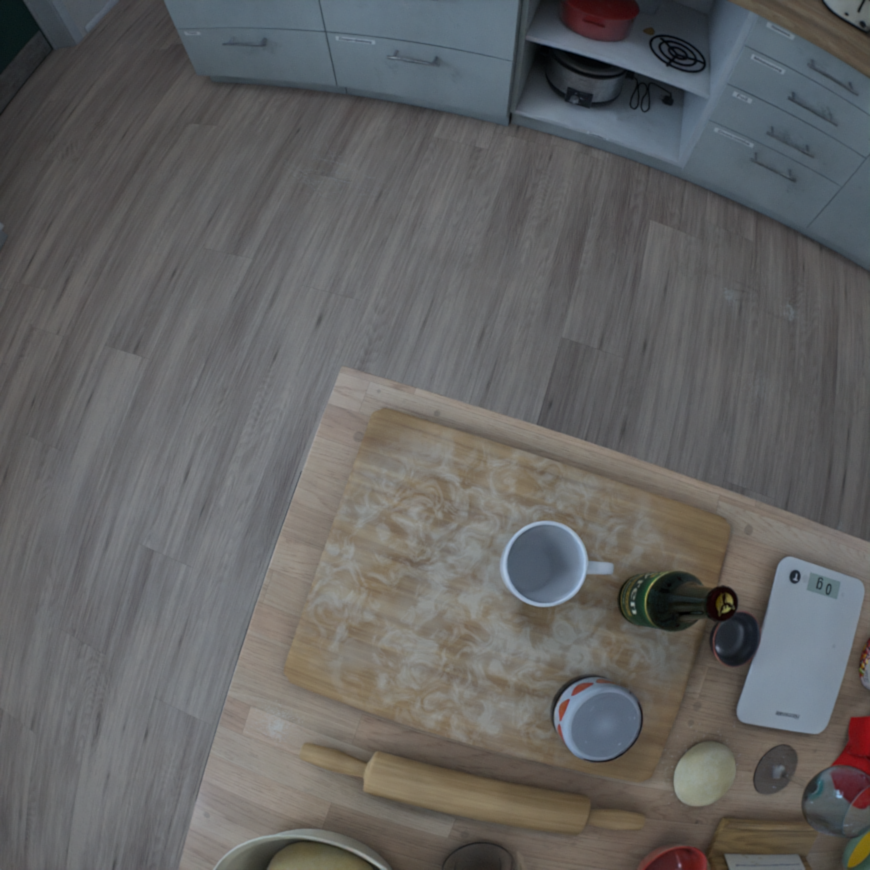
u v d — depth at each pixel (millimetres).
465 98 1713
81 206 1892
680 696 626
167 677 1536
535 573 660
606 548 668
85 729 1504
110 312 1781
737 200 1764
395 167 1840
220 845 623
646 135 1709
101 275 1815
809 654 623
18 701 1524
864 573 655
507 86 1598
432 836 621
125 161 1924
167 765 1479
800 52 996
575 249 1749
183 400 1702
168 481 1653
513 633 654
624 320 1695
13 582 1608
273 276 1772
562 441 715
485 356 1688
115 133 1966
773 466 1583
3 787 1454
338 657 656
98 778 1469
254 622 685
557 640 649
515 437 718
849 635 623
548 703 634
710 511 688
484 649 651
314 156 1867
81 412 1713
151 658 1548
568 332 1693
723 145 1488
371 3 1386
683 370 1656
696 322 1686
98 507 1647
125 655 1552
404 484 694
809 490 1561
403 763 609
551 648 648
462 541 678
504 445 700
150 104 1988
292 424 1671
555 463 692
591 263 1738
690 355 1665
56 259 1847
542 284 1728
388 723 655
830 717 616
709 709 636
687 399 1637
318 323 1731
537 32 1415
